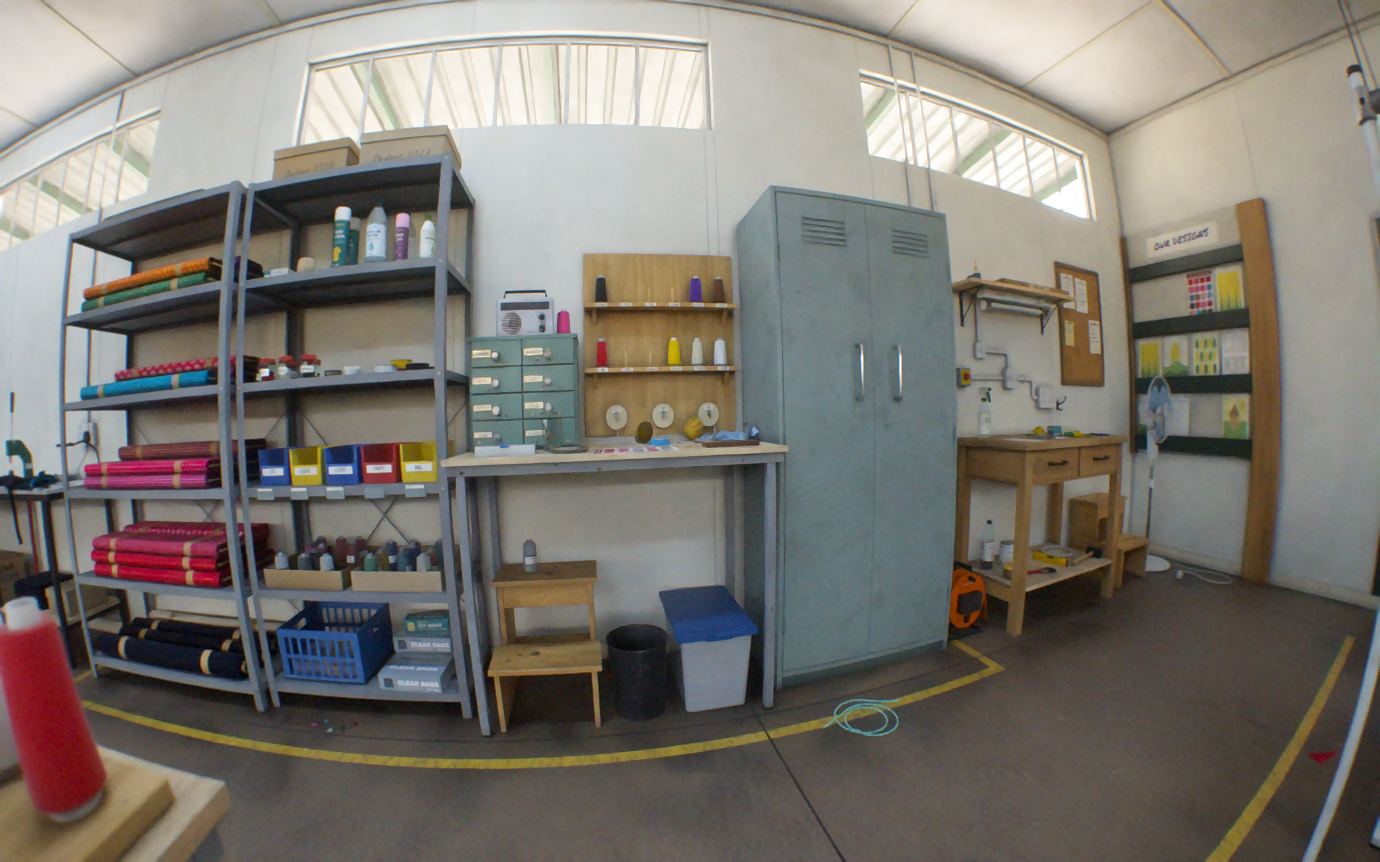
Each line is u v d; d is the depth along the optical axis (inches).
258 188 56.65
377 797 46.71
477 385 72.31
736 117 88.81
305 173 58.23
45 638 4.96
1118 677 58.59
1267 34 46.19
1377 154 8.75
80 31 40.26
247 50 68.44
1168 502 102.26
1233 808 26.78
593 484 86.61
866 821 44.94
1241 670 46.78
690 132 87.30
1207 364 87.62
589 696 74.63
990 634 83.44
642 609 89.02
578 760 58.55
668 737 63.86
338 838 38.96
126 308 50.40
